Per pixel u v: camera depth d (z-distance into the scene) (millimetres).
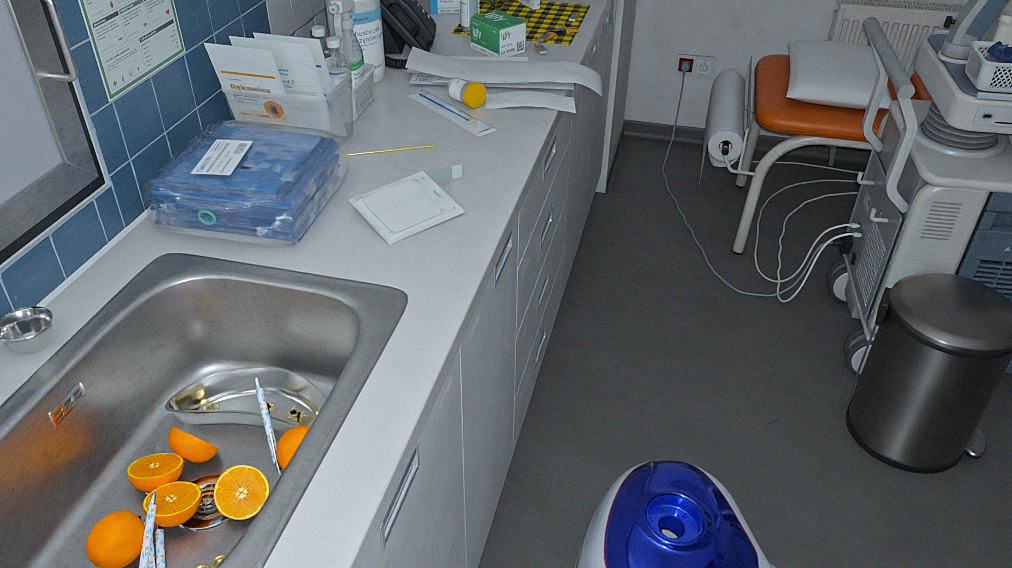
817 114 2495
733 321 2538
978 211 1951
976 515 1962
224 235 1320
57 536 1063
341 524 876
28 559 1025
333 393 1031
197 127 1477
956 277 1992
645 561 1517
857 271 2354
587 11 2196
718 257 2815
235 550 847
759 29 3166
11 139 1205
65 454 1073
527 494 2000
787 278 2616
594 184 2905
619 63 2906
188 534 1081
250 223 1283
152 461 1140
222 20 1503
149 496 1087
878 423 2053
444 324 1144
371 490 912
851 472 2063
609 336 2477
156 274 1230
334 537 862
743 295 2645
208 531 1085
